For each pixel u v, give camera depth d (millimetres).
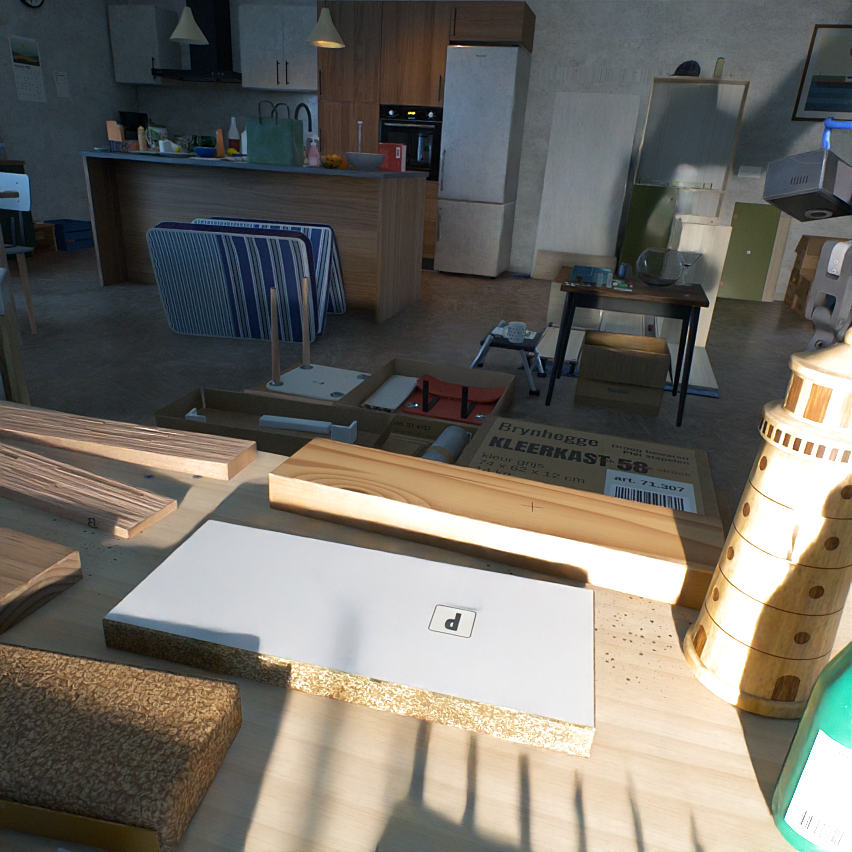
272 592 347
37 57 5765
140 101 6956
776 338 4479
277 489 452
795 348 4251
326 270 3764
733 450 2633
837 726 226
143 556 400
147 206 4682
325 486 439
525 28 5280
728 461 2530
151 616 324
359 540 430
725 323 4824
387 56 5538
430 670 301
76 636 333
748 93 5114
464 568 377
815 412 271
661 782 274
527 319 4562
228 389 2933
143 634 317
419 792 264
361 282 4406
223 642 310
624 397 2947
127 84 6798
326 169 3918
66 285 4688
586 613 346
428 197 5859
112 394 2793
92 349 3352
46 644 327
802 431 270
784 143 5418
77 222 6252
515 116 5495
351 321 4212
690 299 2651
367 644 315
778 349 4200
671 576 380
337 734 287
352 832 246
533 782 271
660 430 2786
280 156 4004
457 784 268
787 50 5193
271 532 400
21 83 5661
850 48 5063
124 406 2679
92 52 6315
